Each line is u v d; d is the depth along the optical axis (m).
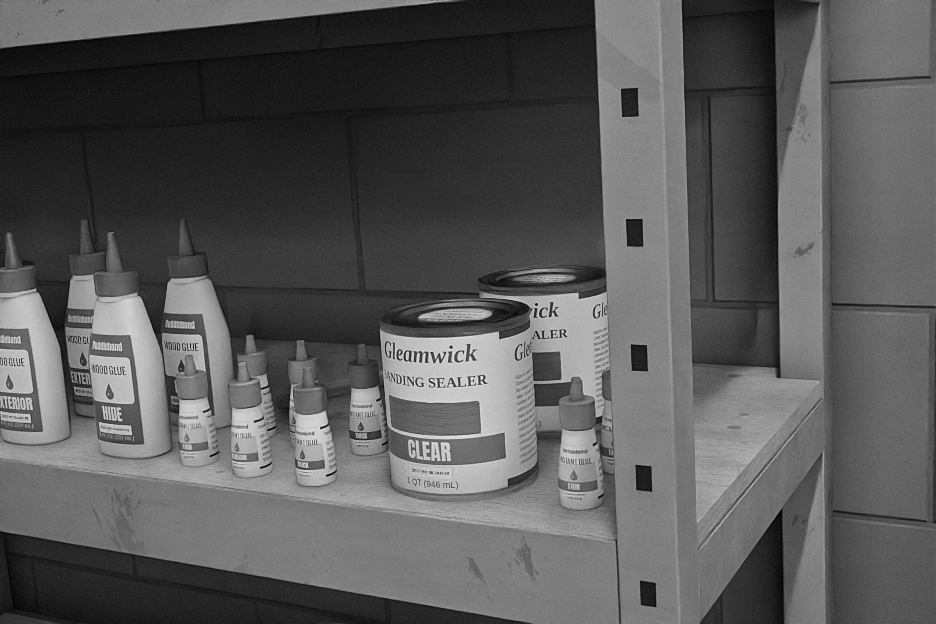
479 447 0.819
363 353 0.939
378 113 1.297
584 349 0.952
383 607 1.426
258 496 0.870
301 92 1.339
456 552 0.796
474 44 1.227
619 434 0.722
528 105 1.211
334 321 1.379
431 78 1.258
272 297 1.415
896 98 1.044
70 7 0.865
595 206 1.198
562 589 0.762
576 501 0.792
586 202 1.202
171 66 1.420
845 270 1.093
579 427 0.785
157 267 1.493
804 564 1.122
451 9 1.225
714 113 1.123
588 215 1.203
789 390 1.054
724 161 1.127
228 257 1.436
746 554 0.860
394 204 1.310
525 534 0.768
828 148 1.067
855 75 1.056
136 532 0.938
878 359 1.095
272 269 1.407
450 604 0.807
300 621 1.494
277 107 1.359
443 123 1.262
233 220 1.421
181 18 0.819
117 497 0.941
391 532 0.819
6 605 1.741
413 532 0.810
